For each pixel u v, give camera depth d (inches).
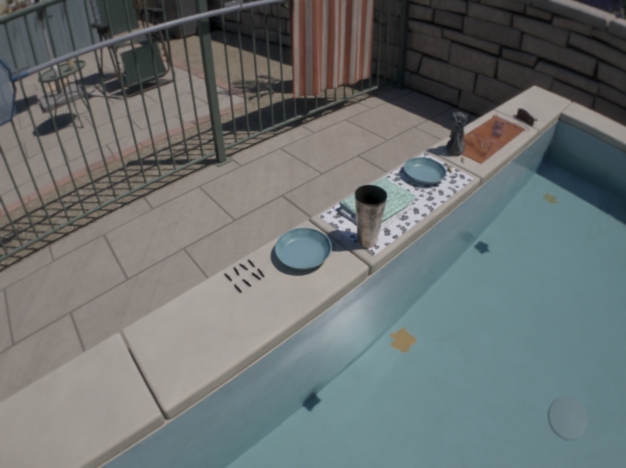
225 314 35.60
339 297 38.06
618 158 61.11
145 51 139.27
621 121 77.99
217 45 185.20
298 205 82.79
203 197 86.67
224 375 31.42
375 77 139.95
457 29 108.70
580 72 84.08
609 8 344.16
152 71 142.62
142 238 77.09
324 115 115.66
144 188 90.93
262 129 110.33
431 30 113.55
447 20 107.87
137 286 67.28
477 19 100.04
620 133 61.91
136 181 93.54
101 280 68.65
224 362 31.81
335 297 37.54
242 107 122.68
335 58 104.81
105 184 93.54
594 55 77.85
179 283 67.57
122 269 70.72
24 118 136.80
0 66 53.46
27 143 117.69
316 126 110.15
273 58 161.86
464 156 54.77
